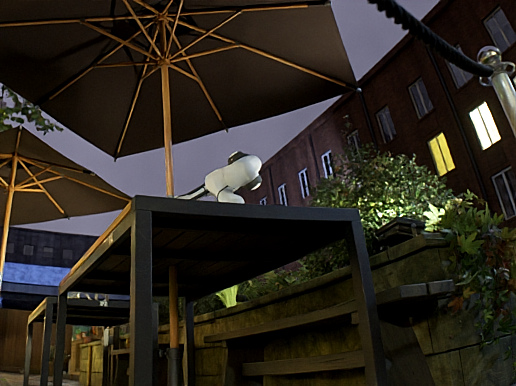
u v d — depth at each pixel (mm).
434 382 1203
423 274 1466
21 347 11687
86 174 4318
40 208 5240
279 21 2620
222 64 3111
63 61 3041
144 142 3684
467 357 1234
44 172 4859
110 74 3232
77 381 7574
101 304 3165
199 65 3167
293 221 1433
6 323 12005
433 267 1443
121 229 1469
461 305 1302
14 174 4672
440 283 1276
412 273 1521
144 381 1046
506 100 1019
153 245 1734
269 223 1445
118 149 3776
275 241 1708
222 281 2301
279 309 2329
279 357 2203
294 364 1797
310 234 1527
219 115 3343
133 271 1241
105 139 3674
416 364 1257
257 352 2243
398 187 2184
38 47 2913
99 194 4854
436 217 1867
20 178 5018
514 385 1149
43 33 2860
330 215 1456
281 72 3034
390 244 1876
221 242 1694
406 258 1573
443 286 1271
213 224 1479
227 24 2848
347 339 1757
